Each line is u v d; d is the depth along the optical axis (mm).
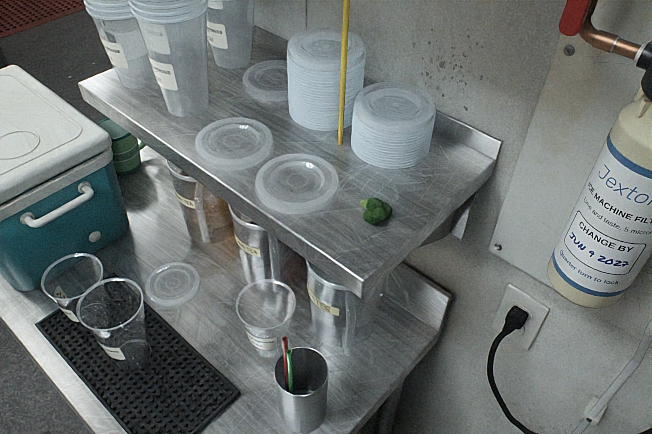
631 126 466
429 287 939
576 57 567
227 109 793
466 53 673
